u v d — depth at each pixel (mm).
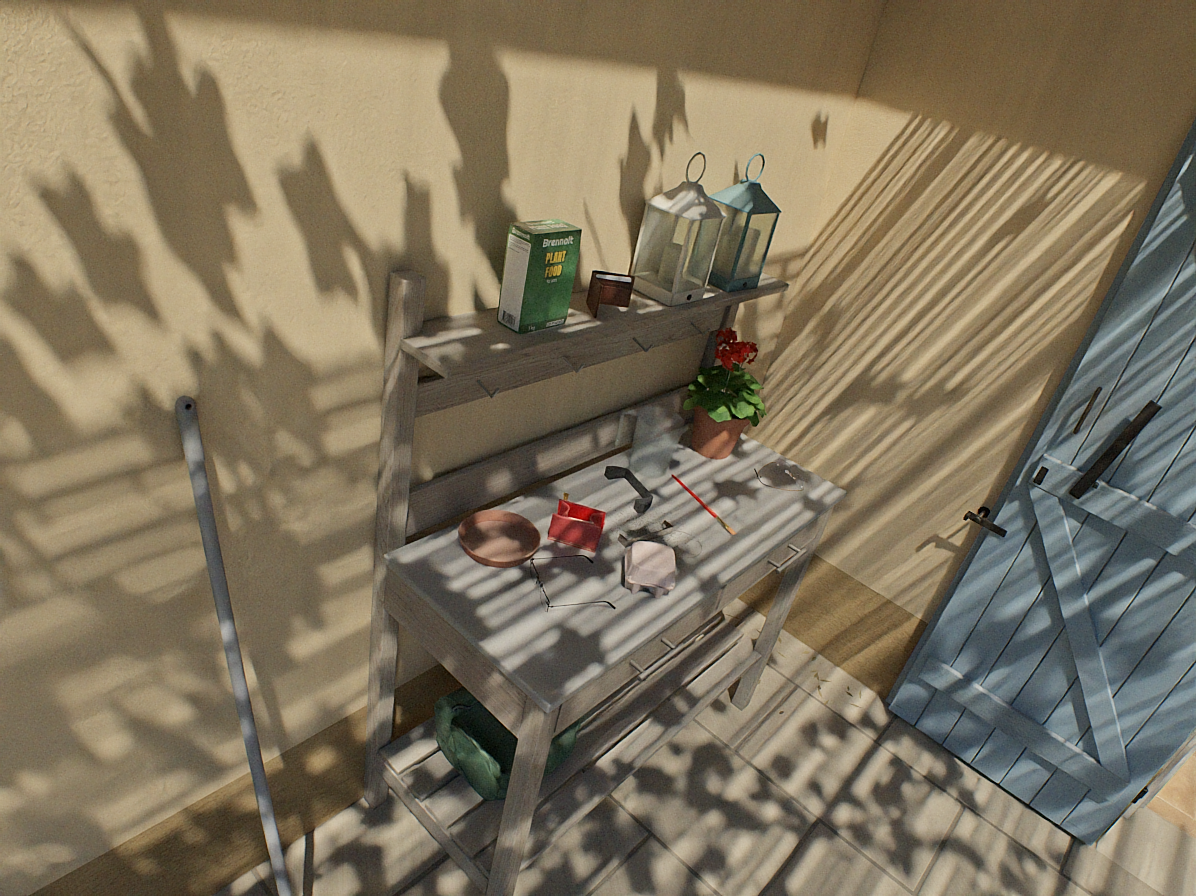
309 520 1373
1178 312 1728
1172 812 2385
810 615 2729
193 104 908
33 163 813
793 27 1759
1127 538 1927
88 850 1337
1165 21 1637
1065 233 1891
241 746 1518
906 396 2285
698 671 2226
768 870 1987
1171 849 2252
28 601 1043
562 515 1671
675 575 1605
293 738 1630
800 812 2159
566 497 1720
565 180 1448
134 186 903
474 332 1341
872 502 2452
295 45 964
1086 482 1928
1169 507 1845
